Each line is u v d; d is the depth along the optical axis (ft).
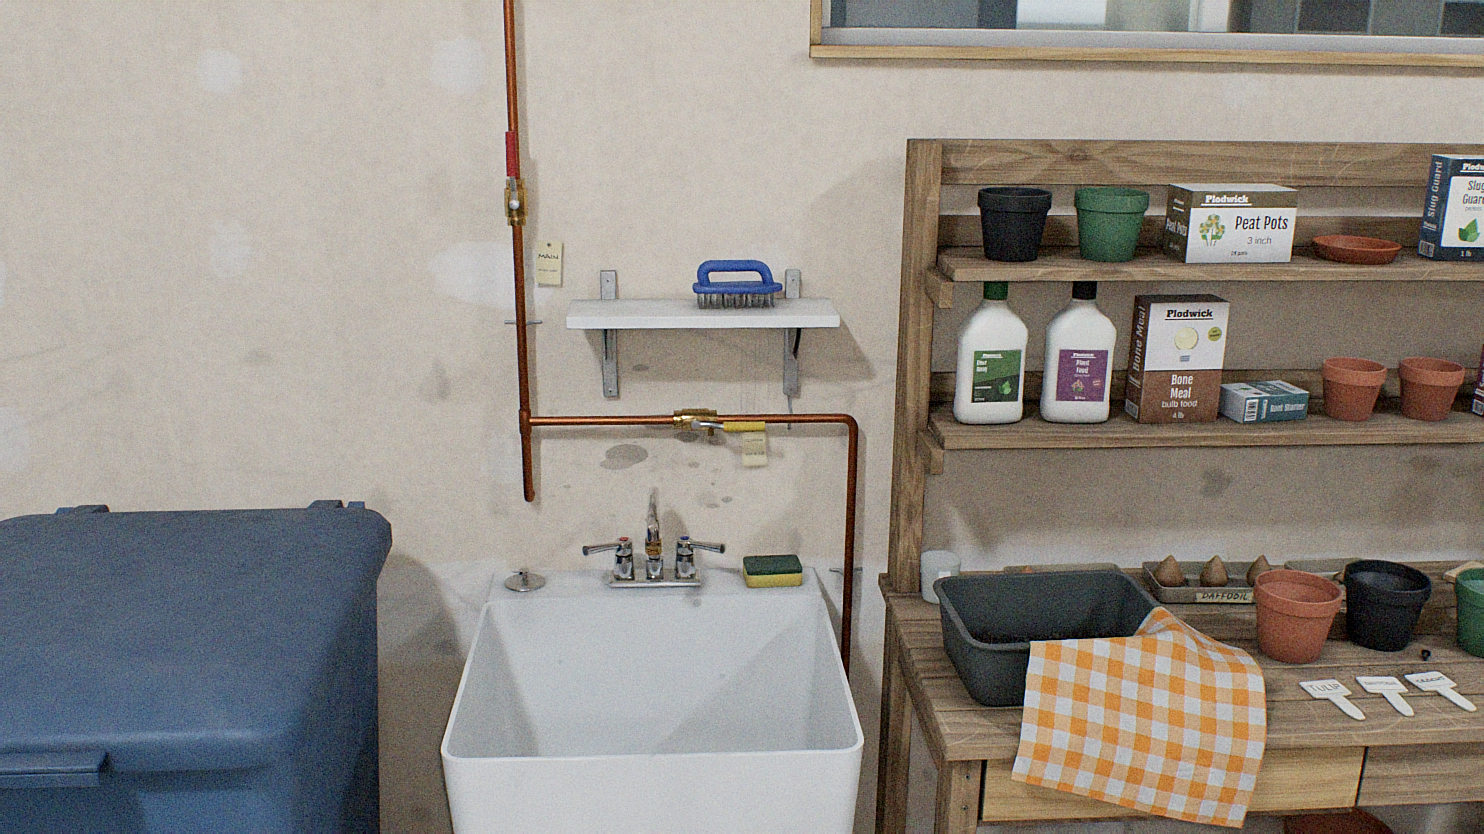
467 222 6.701
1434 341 7.209
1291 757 5.741
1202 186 6.378
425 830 7.755
